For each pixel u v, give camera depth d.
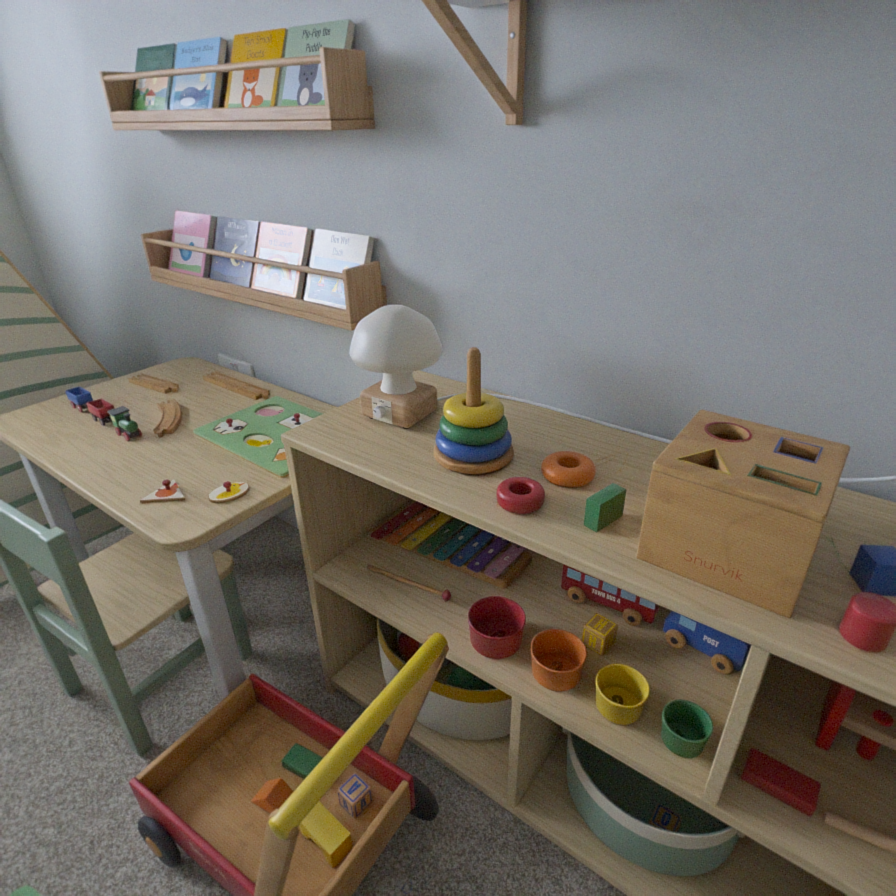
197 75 1.211
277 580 1.570
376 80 1.010
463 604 1.016
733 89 0.716
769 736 0.794
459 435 0.822
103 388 1.488
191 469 1.138
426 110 0.975
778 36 0.672
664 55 0.745
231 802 0.992
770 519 0.565
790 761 0.763
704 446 0.645
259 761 1.054
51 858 0.985
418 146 1.012
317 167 1.169
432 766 1.115
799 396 0.808
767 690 0.857
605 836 0.922
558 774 1.046
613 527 0.730
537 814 0.987
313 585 1.107
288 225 1.264
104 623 1.078
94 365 1.677
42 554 0.947
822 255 0.729
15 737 1.180
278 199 1.272
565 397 1.035
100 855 0.988
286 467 1.120
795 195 0.721
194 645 1.217
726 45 0.703
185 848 0.929
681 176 0.788
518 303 1.016
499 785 1.031
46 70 1.622
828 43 0.649
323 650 1.191
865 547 0.625
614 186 0.844
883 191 0.670
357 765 1.035
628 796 1.006
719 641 0.876
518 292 1.008
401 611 1.004
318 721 1.050
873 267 0.703
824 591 0.628
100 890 0.943
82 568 1.211
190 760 1.050
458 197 1.004
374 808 0.980
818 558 0.674
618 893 0.929
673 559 0.648
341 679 1.229
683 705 0.798
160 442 1.235
